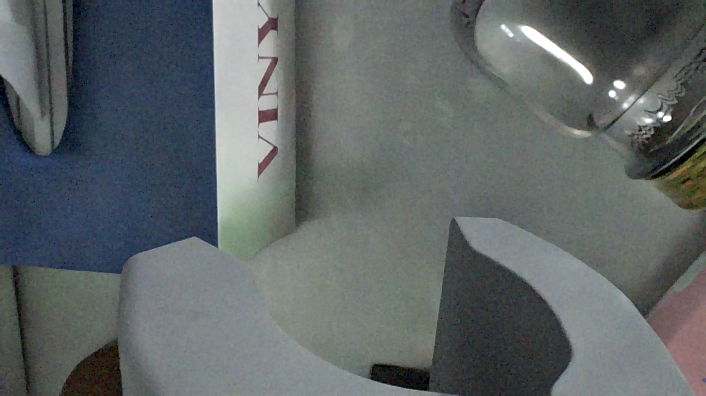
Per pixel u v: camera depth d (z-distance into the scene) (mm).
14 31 240
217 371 122
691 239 284
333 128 309
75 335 354
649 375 128
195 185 245
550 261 164
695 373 258
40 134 258
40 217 260
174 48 239
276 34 284
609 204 289
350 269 317
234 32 250
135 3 239
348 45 302
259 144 275
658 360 131
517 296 157
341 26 302
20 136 261
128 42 242
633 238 289
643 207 286
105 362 319
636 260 290
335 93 307
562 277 156
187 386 118
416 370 318
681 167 220
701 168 217
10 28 238
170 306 141
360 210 312
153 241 251
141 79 243
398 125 303
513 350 161
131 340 131
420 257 309
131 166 249
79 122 251
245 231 269
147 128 245
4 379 347
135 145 247
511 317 160
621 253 291
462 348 180
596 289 152
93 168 252
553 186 293
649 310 292
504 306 162
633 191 286
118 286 344
